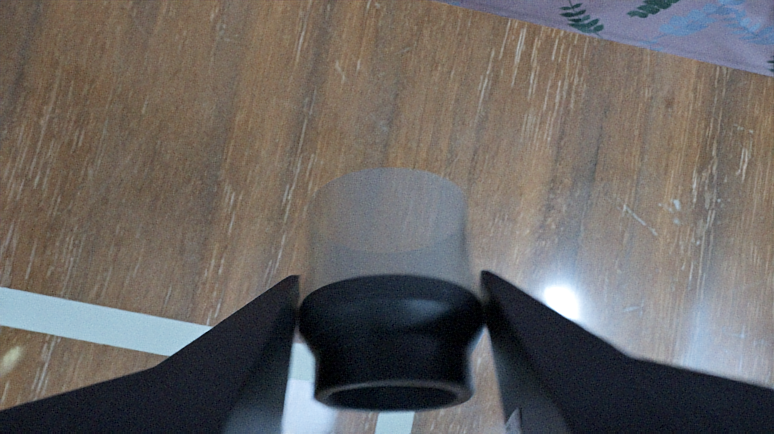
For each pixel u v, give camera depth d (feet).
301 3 1.204
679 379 0.228
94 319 1.116
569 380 0.230
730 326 1.220
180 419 0.212
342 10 1.210
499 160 1.210
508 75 1.228
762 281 1.235
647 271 1.216
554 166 1.219
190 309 1.134
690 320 1.214
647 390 0.221
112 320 1.119
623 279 1.210
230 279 1.145
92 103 1.152
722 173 1.248
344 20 1.209
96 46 1.162
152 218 1.143
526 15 1.212
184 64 1.174
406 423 1.148
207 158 1.161
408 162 1.194
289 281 0.373
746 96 1.268
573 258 1.205
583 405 0.211
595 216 1.217
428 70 1.214
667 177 1.237
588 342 0.265
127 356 1.117
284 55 1.192
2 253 1.114
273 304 0.331
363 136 1.191
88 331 1.114
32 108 1.142
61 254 1.123
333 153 1.183
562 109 1.231
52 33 1.157
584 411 0.209
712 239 1.234
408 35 1.217
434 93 1.211
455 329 0.325
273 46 1.192
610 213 1.220
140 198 1.144
